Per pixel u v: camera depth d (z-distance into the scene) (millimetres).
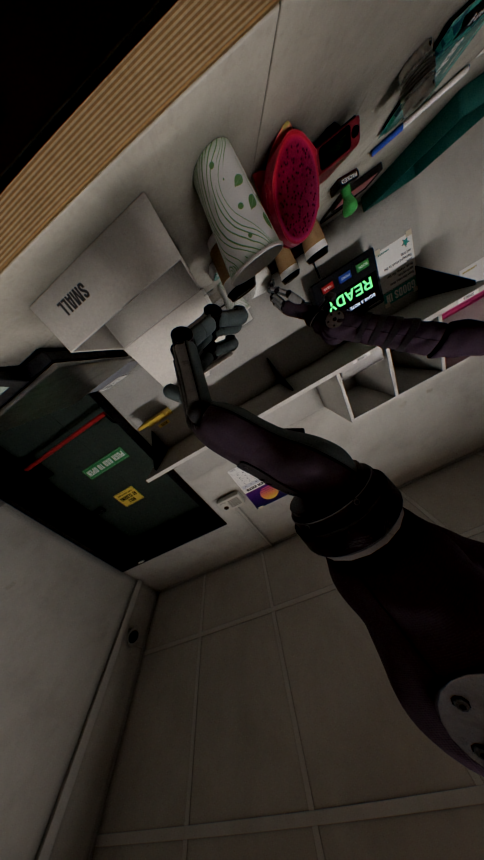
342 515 87
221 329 152
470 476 1155
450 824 515
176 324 358
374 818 570
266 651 1021
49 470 1309
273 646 1023
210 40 120
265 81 153
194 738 897
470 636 68
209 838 678
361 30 159
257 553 1518
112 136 135
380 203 655
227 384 902
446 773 568
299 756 720
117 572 1495
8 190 143
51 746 835
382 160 442
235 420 98
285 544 1456
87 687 1028
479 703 66
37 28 392
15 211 148
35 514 1188
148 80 126
